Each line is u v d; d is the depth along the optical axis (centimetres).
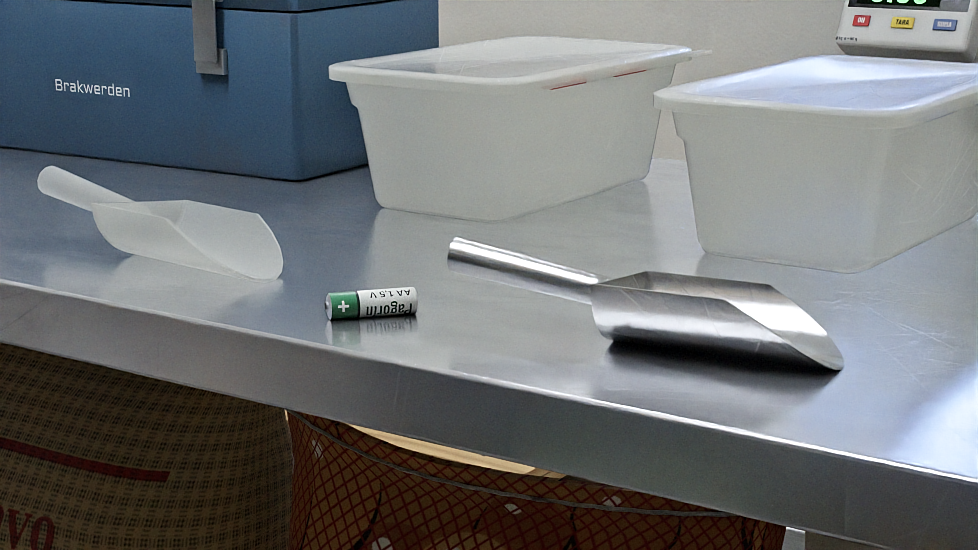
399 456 122.5
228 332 90.0
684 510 112.7
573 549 115.8
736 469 73.8
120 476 131.3
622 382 80.2
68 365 139.8
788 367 82.6
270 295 96.5
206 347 91.2
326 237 111.5
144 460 131.0
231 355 90.3
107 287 98.3
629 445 76.8
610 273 101.6
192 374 92.3
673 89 104.9
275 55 129.1
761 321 86.7
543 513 118.1
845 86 107.5
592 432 77.8
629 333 84.6
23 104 143.8
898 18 293.5
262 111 130.9
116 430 133.1
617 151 125.6
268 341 88.5
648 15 338.6
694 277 89.0
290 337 87.9
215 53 130.7
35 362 141.6
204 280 100.0
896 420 74.8
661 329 83.3
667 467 75.9
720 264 103.9
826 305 94.2
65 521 132.1
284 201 123.4
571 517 117.1
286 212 119.5
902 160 100.8
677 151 341.0
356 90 120.0
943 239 110.7
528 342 87.0
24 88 143.4
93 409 135.3
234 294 96.7
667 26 336.6
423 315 92.2
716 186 104.0
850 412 75.9
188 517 130.0
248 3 129.4
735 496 74.1
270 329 89.4
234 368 90.3
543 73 113.0
